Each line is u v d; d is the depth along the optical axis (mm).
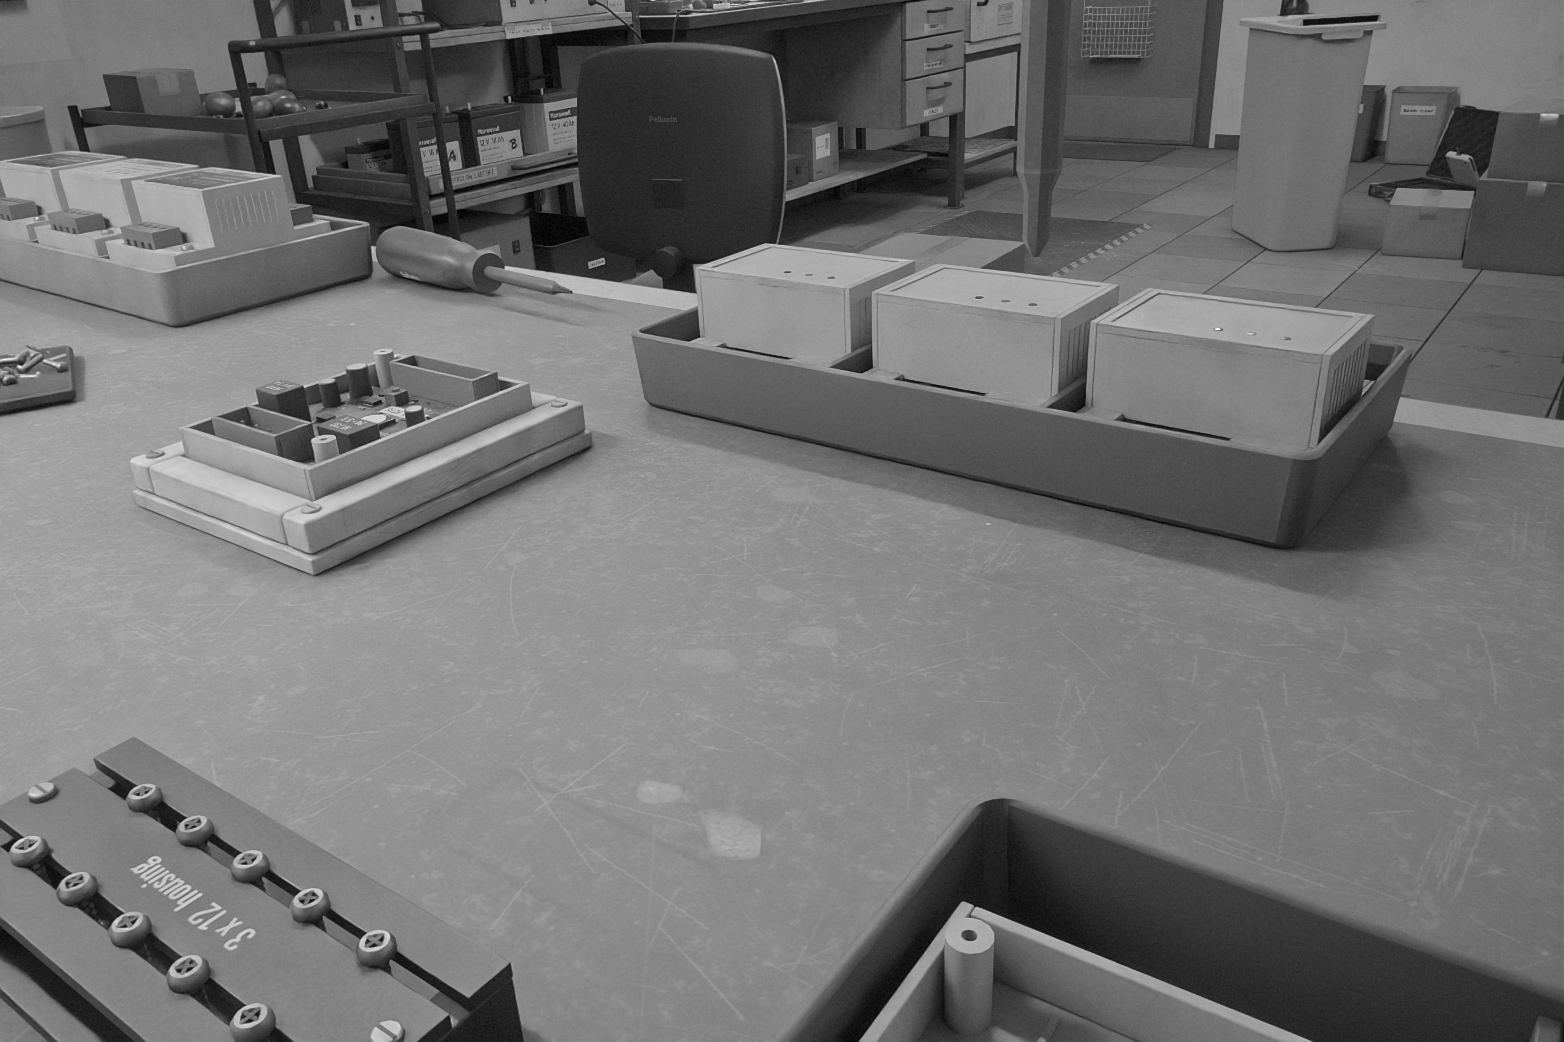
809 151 4708
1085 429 361
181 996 183
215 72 3209
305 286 664
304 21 3250
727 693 291
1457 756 255
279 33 3326
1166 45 6224
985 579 335
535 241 4111
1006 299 415
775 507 385
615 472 417
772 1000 206
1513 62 5397
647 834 246
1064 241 4563
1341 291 3794
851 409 412
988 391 416
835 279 451
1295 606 314
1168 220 4815
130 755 240
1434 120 5463
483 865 240
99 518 404
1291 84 4033
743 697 289
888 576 340
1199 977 193
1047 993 185
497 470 409
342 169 3365
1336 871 227
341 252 675
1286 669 288
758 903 227
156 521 399
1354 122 4076
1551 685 277
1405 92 5481
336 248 672
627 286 656
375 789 264
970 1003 179
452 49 3785
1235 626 307
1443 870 225
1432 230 4063
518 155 3490
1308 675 285
